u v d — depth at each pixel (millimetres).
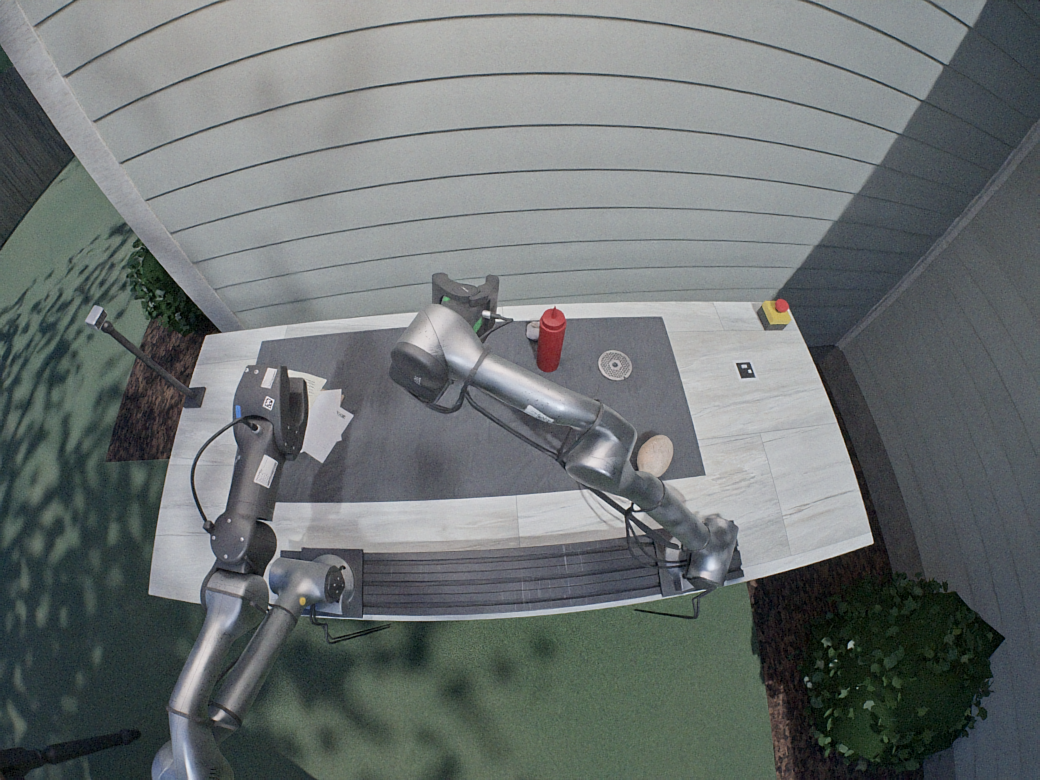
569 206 929
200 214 755
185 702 267
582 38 570
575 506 796
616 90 667
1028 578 698
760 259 1148
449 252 1029
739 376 941
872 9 434
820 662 997
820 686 978
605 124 734
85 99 425
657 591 679
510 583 689
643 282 1217
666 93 672
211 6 394
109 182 591
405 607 665
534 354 956
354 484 809
